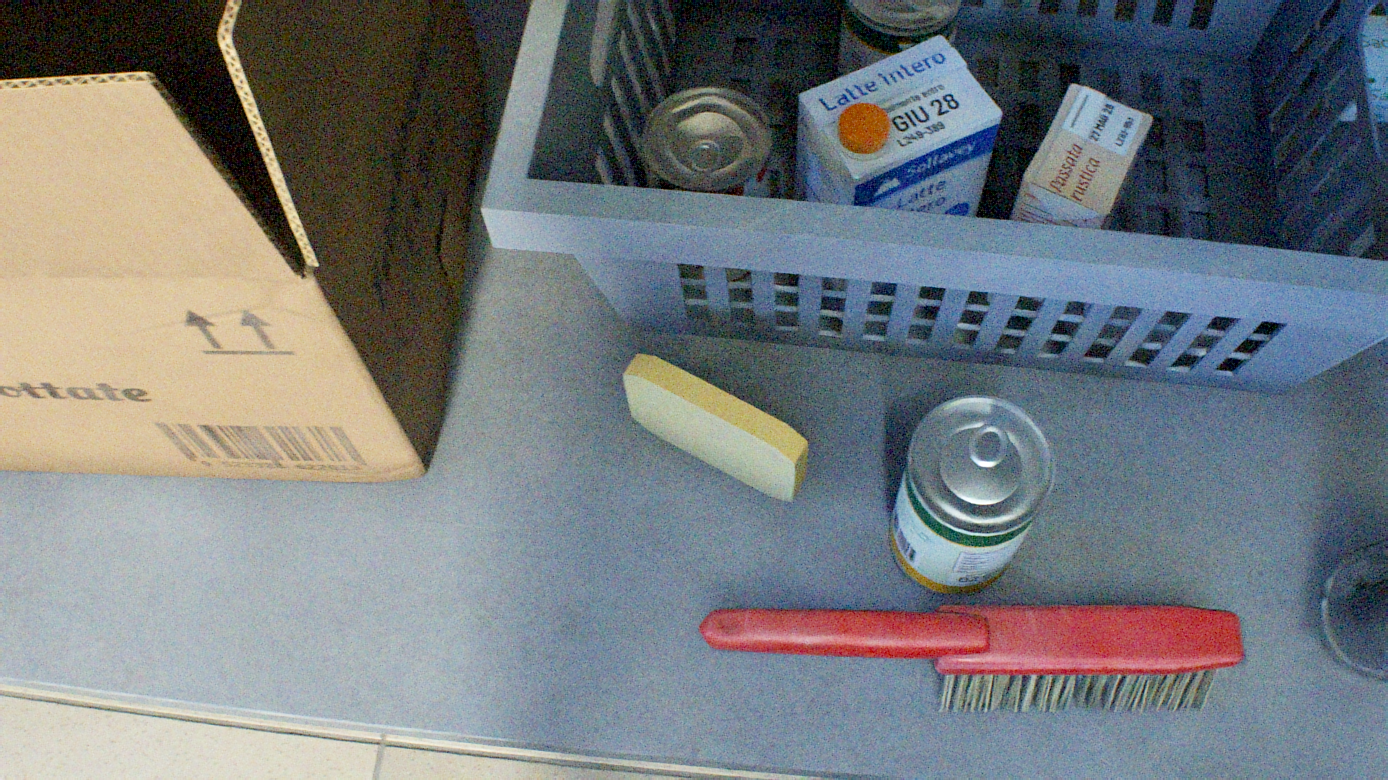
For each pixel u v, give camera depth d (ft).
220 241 1.724
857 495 2.490
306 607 2.465
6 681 2.462
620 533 2.489
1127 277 1.944
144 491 2.591
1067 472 2.481
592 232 2.055
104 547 2.544
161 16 2.766
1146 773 2.229
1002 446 2.134
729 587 2.429
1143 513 2.435
